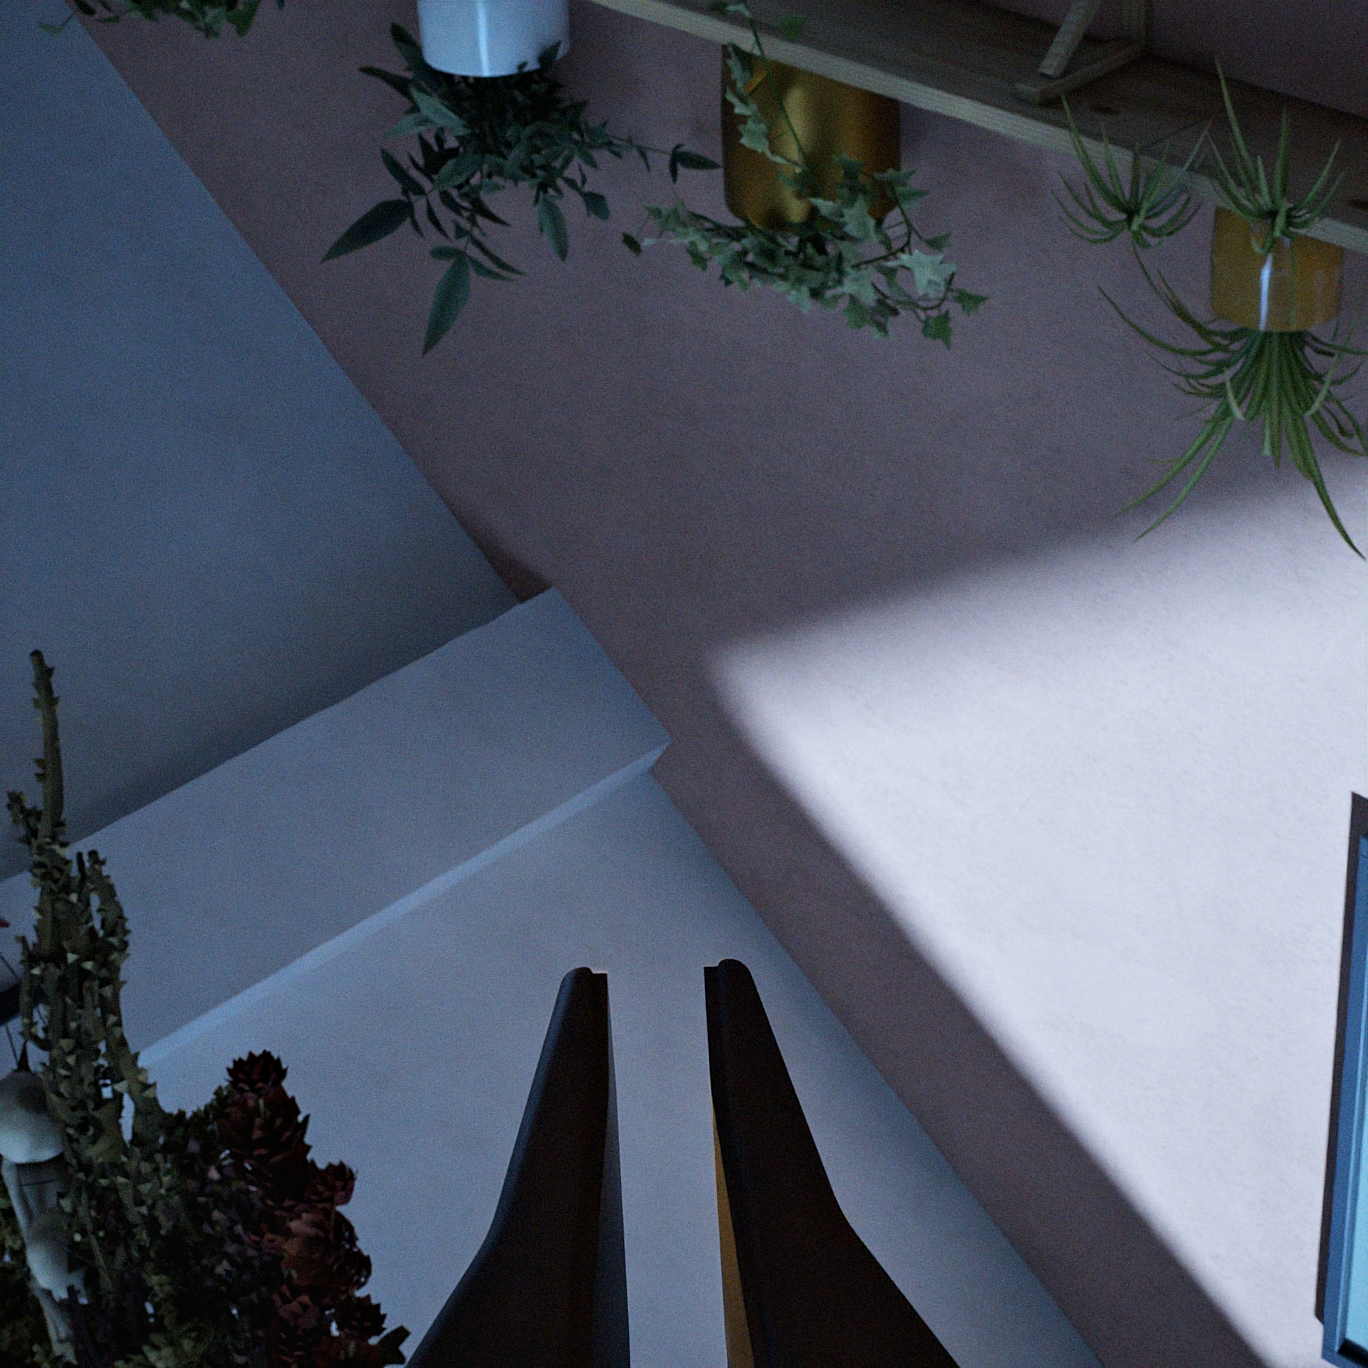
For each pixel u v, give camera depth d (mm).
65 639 4541
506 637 4704
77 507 4650
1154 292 3738
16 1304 2405
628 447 4528
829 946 4660
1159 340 3762
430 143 4289
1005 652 4158
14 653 4500
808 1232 213
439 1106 4414
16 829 4375
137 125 5014
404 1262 4286
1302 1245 4206
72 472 4674
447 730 4593
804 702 4481
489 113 4197
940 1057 4583
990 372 3976
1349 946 3934
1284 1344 4308
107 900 2034
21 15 5033
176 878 4327
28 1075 2249
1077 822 4189
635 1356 4344
